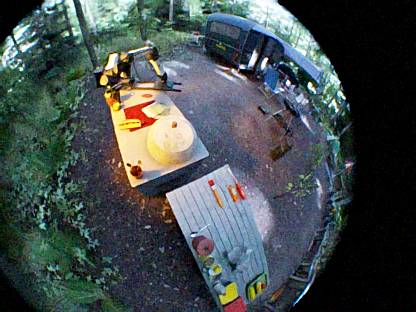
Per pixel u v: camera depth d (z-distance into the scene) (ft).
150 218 4.316
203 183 2.242
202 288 2.658
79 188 4.620
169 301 2.566
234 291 1.012
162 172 2.287
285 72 12.555
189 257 3.584
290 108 3.700
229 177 2.268
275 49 5.170
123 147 2.537
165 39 16.423
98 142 5.819
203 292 2.392
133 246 3.826
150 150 2.353
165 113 2.881
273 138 5.877
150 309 2.302
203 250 1.429
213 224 1.898
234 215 1.932
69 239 3.040
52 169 4.850
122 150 2.506
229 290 1.056
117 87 1.983
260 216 3.989
